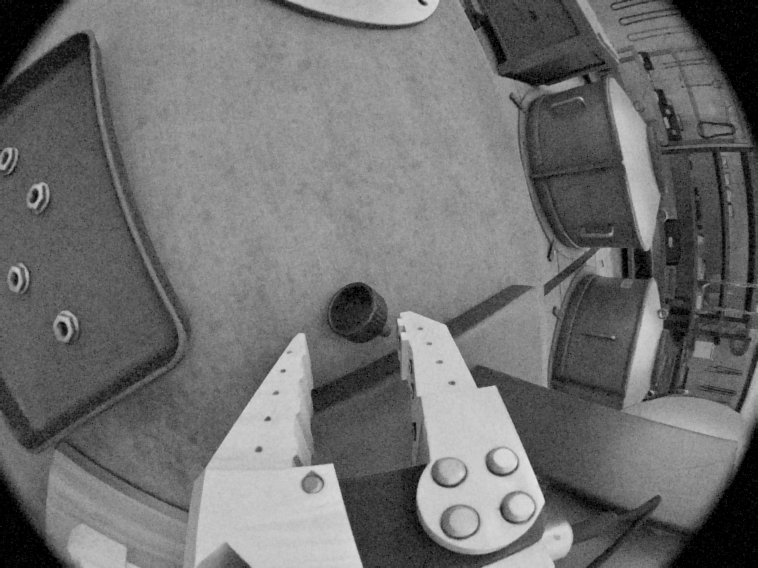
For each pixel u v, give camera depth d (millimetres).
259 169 112
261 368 118
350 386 123
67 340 71
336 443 112
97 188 78
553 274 1407
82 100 67
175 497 98
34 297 66
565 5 753
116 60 72
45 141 60
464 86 161
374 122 134
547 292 1401
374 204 137
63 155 67
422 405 58
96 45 54
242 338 114
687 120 1412
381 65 133
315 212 125
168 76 87
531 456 79
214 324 108
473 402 57
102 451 82
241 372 114
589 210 1089
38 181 62
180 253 100
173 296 90
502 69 1282
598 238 1185
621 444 63
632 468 53
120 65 74
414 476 50
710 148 1063
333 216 129
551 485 71
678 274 2130
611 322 1217
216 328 109
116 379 85
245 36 100
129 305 89
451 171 158
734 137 823
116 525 71
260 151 111
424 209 151
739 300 1317
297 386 81
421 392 73
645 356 1065
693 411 58
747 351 1098
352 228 133
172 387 101
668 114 1361
